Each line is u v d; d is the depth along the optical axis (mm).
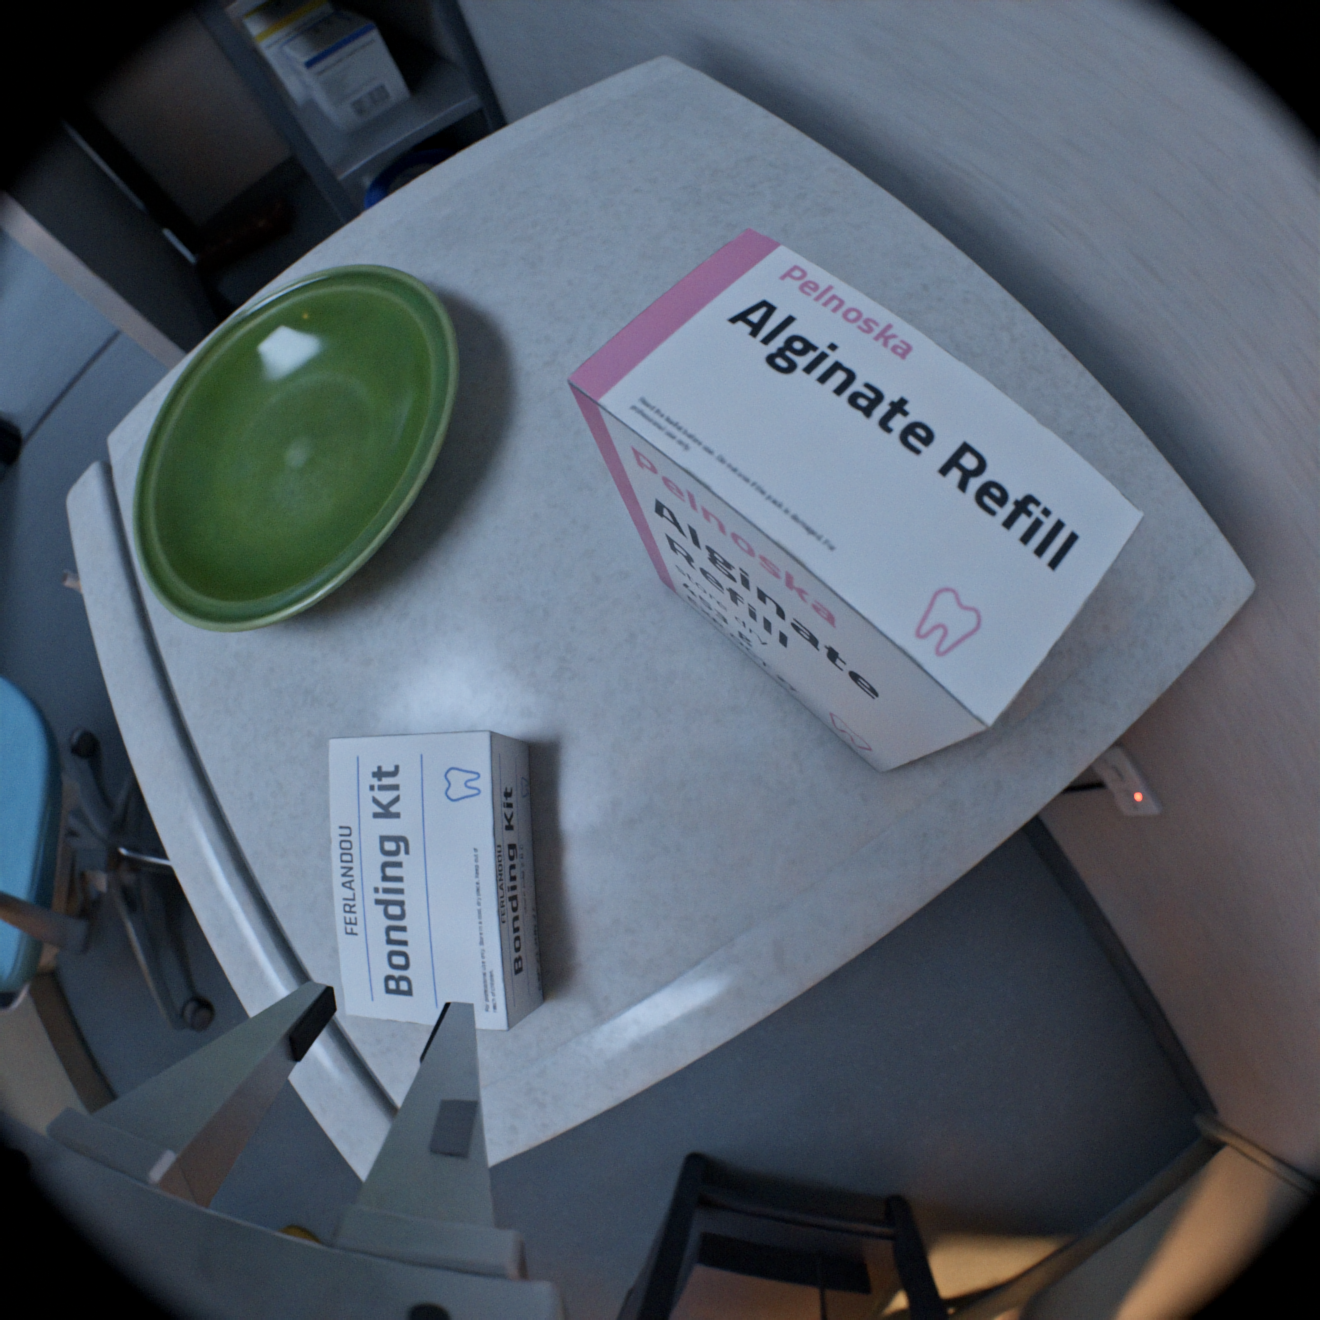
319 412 376
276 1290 63
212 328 1402
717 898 318
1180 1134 935
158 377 1516
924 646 159
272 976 335
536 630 349
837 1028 1073
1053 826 971
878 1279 835
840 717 283
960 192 364
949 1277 939
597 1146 1071
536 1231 1044
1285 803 417
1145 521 326
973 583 160
